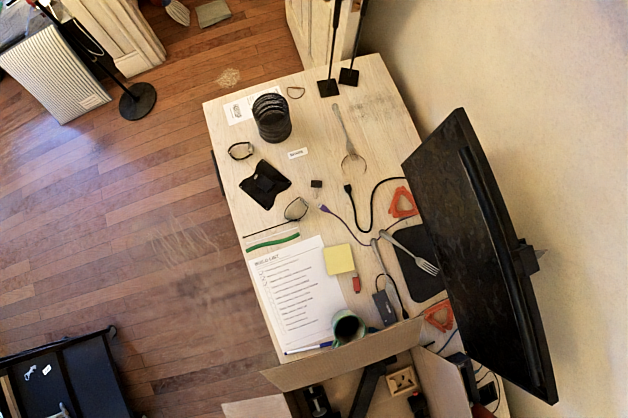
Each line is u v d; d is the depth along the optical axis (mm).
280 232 839
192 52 1771
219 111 902
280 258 827
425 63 837
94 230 1563
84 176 1620
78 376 1309
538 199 574
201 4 1847
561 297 561
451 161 521
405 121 904
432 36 746
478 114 691
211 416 1396
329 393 756
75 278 1510
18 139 1664
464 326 658
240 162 874
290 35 1795
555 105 453
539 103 489
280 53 1769
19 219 1564
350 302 809
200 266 1541
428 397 708
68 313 1472
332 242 837
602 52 324
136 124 1680
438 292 802
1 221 1559
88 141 1660
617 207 380
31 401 966
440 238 668
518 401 810
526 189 604
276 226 842
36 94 1393
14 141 1662
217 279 1531
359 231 843
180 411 1395
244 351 1467
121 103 1686
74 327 1458
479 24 560
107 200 1595
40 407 964
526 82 502
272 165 873
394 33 939
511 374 484
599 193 412
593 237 445
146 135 1667
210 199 1604
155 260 1541
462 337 681
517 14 451
